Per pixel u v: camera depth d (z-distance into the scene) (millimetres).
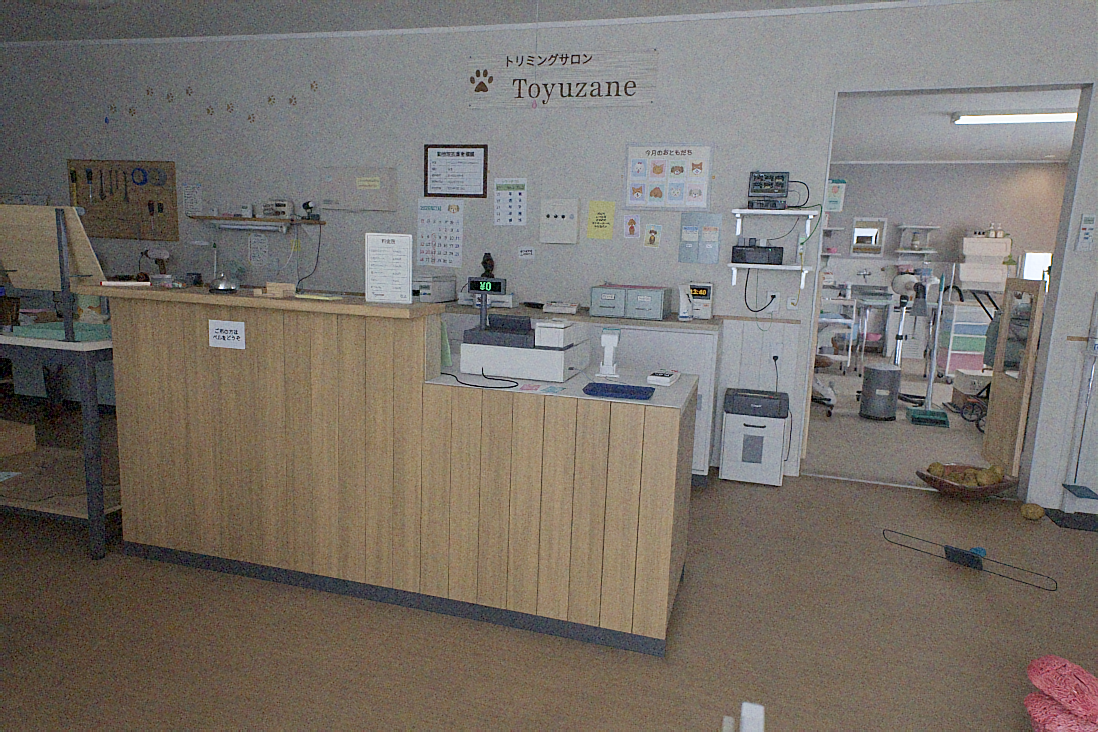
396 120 4293
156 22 4329
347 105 4370
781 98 3676
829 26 3570
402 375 2224
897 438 4856
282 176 4568
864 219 9103
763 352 3877
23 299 4659
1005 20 3366
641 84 3848
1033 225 8621
